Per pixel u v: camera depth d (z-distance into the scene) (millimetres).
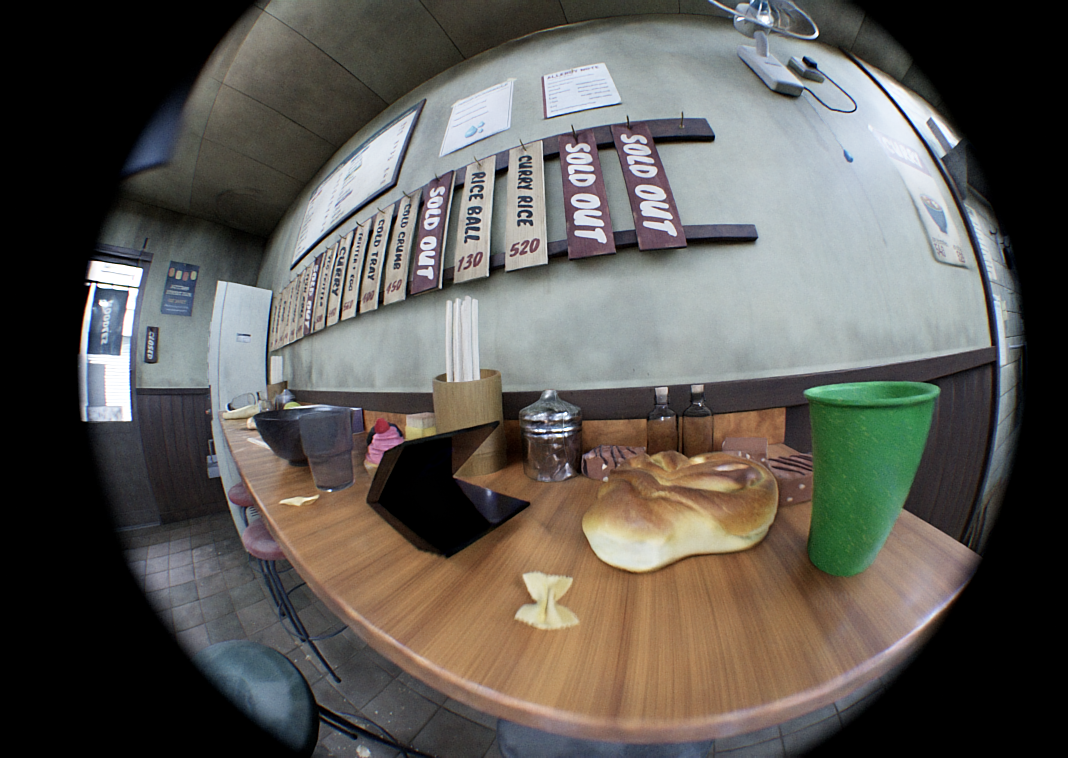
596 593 103
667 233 315
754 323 303
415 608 83
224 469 535
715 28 257
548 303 399
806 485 129
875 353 219
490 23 392
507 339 418
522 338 410
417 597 92
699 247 329
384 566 111
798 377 263
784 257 284
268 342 916
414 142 556
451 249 465
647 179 326
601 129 362
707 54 288
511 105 446
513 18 381
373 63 422
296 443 222
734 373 311
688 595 87
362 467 285
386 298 477
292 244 868
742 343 309
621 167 341
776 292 290
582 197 356
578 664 57
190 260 561
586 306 380
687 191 333
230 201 655
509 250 388
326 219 684
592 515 151
